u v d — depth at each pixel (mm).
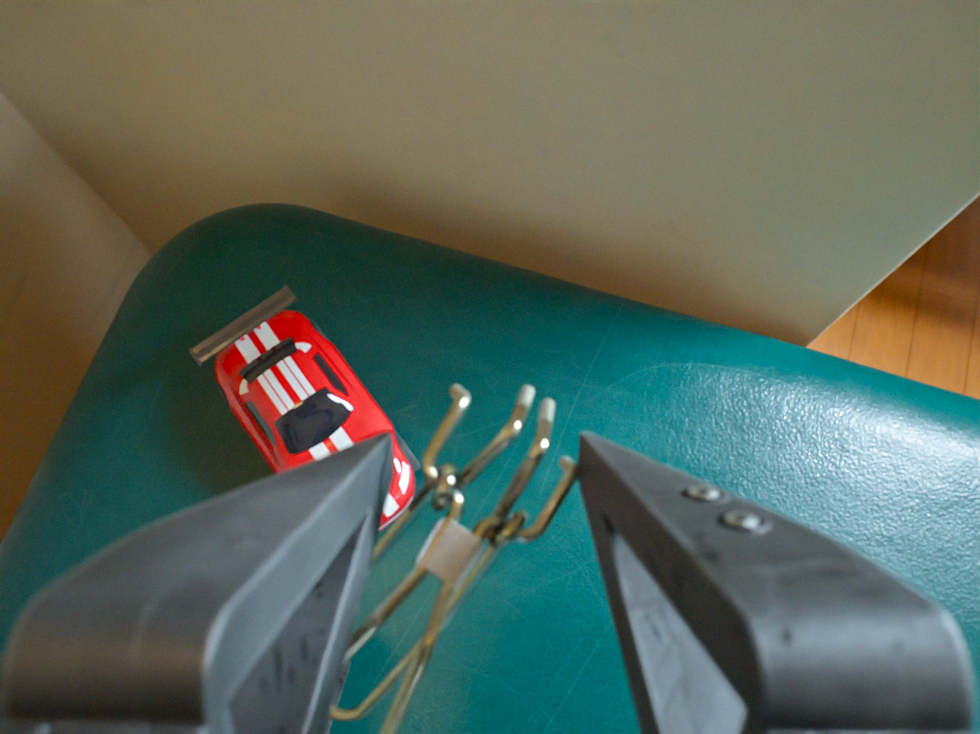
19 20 526
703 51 360
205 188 692
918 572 441
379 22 412
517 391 480
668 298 605
